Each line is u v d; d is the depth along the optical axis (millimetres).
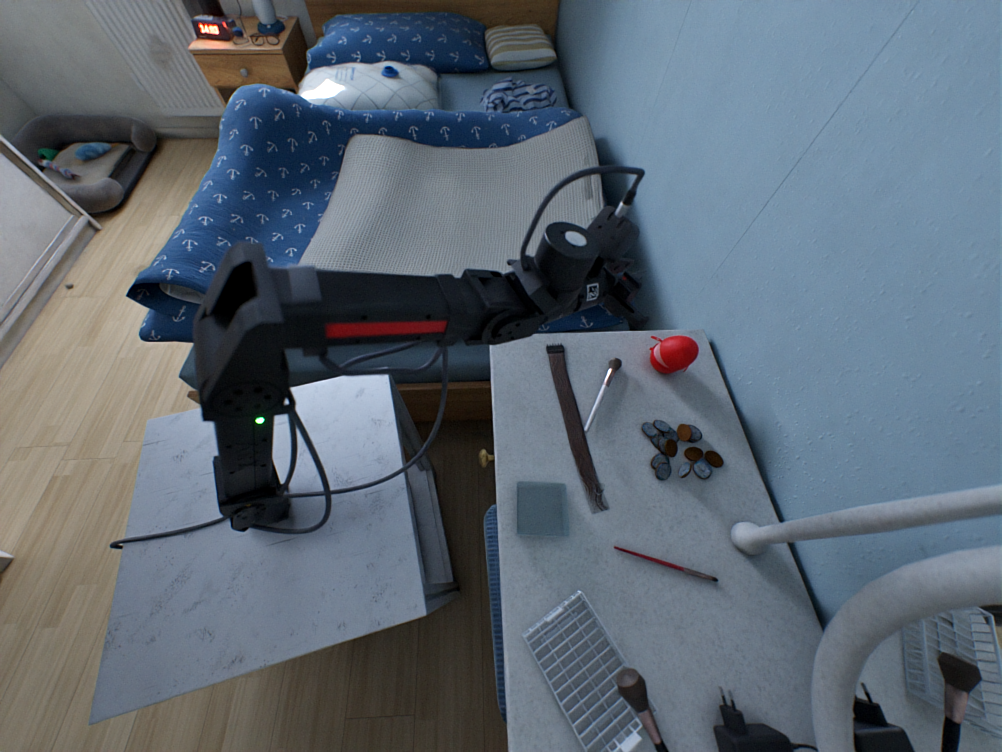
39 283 1676
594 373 684
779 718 453
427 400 1088
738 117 645
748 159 624
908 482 405
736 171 653
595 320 954
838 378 479
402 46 1628
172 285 971
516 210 1137
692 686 467
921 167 385
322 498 588
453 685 1059
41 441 1402
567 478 591
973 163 346
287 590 527
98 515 1276
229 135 1160
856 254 452
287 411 346
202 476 604
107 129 2195
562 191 1095
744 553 540
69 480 1333
